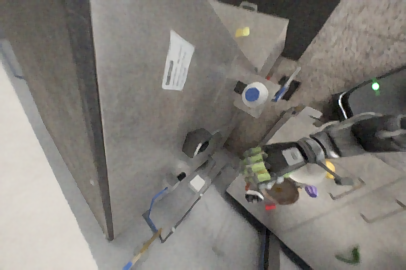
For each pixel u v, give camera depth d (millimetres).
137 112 252
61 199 598
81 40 134
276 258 697
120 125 239
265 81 648
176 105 338
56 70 199
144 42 187
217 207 910
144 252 559
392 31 766
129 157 313
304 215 664
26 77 598
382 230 507
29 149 716
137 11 159
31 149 721
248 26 782
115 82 188
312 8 919
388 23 766
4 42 1596
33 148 729
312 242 679
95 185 300
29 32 240
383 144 182
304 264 829
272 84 635
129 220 570
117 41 161
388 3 748
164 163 501
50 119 492
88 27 133
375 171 472
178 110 360
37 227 500
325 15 893
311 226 659
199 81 356
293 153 256
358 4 808
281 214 737
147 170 426
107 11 139
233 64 454
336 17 872
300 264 817
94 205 443
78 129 230
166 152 458
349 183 242
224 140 1418
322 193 590
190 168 913
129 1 148
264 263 683
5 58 1328
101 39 149
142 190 489
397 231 483
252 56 815
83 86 159
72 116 228
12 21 334
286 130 603
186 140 513
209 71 366
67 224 540
